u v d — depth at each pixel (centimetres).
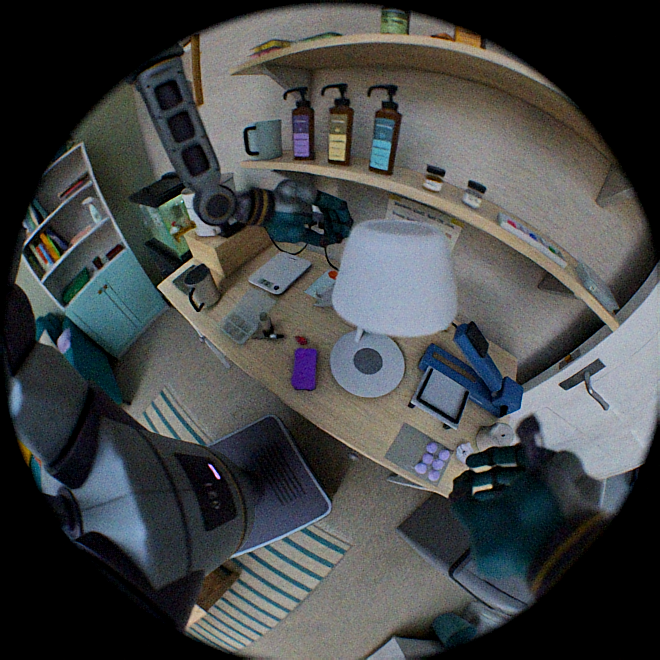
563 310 37.1
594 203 16.4
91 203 60.6
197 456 33.8
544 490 8.7
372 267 23.2
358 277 24.9
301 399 48.0
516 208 31.5
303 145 35.8
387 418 46.1
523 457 17.9
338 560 72.9
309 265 71.3
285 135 47.2
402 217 51.6
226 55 23.0
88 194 60.5
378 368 51.2
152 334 144.4
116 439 15.8
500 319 54.0
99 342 102.5
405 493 95.3
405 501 92.6
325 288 64.6
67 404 12.0
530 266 37.9
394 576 65.8
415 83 22.3
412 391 49.9
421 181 33.8
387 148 28.7
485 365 39.3
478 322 60.3
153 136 67.1
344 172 34.0
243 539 32.7
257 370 51.3
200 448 41.0
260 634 34.2
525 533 7.7
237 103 41.0
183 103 13.4
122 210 95.1
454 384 46.1
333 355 52.8
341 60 19.9
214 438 107.1
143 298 130.0
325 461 105.6
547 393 41.5
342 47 13.6
